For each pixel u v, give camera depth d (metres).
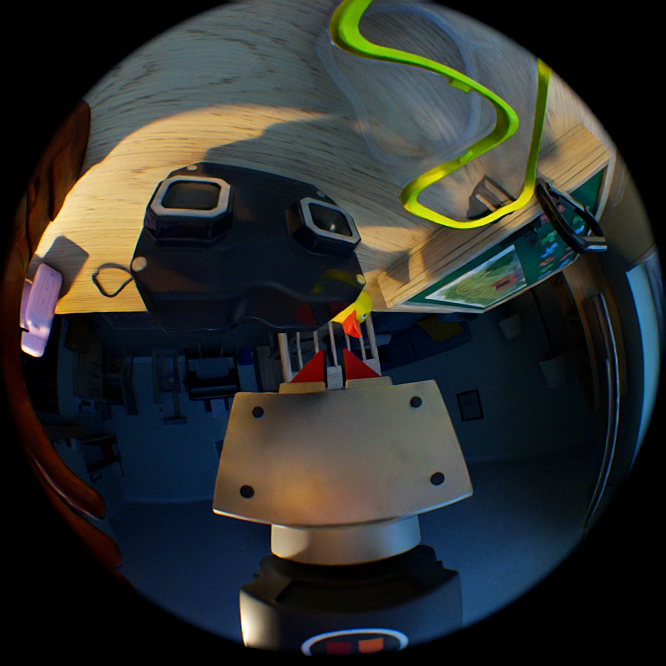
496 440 1.627
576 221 0.115
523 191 0.069
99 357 1.325
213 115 0.058
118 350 1.861
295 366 3.373
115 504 0.817
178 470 1.996
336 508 0.057
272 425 0.087
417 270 0.231
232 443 0.078
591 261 0.418
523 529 0.401
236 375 3.006
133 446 1.718
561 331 1.134
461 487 0.055
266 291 0.083
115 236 0.093
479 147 0.053
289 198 0.106
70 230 0.053
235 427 0.085
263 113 0.068
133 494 1.289
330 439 0.082
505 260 0.211
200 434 2.462
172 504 1.590
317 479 0.067
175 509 1.477
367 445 0.078
